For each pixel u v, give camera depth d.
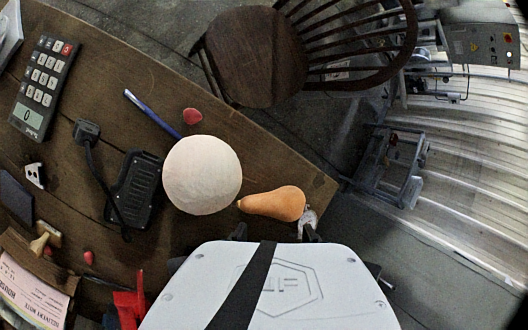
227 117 0.269
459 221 0.615
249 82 0.589
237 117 0.275
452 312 0.232
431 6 0.346
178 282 0.061
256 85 0.600
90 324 0.228
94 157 0.202
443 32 0.475
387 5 0.470
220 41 0.513
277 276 0.068
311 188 0.371
